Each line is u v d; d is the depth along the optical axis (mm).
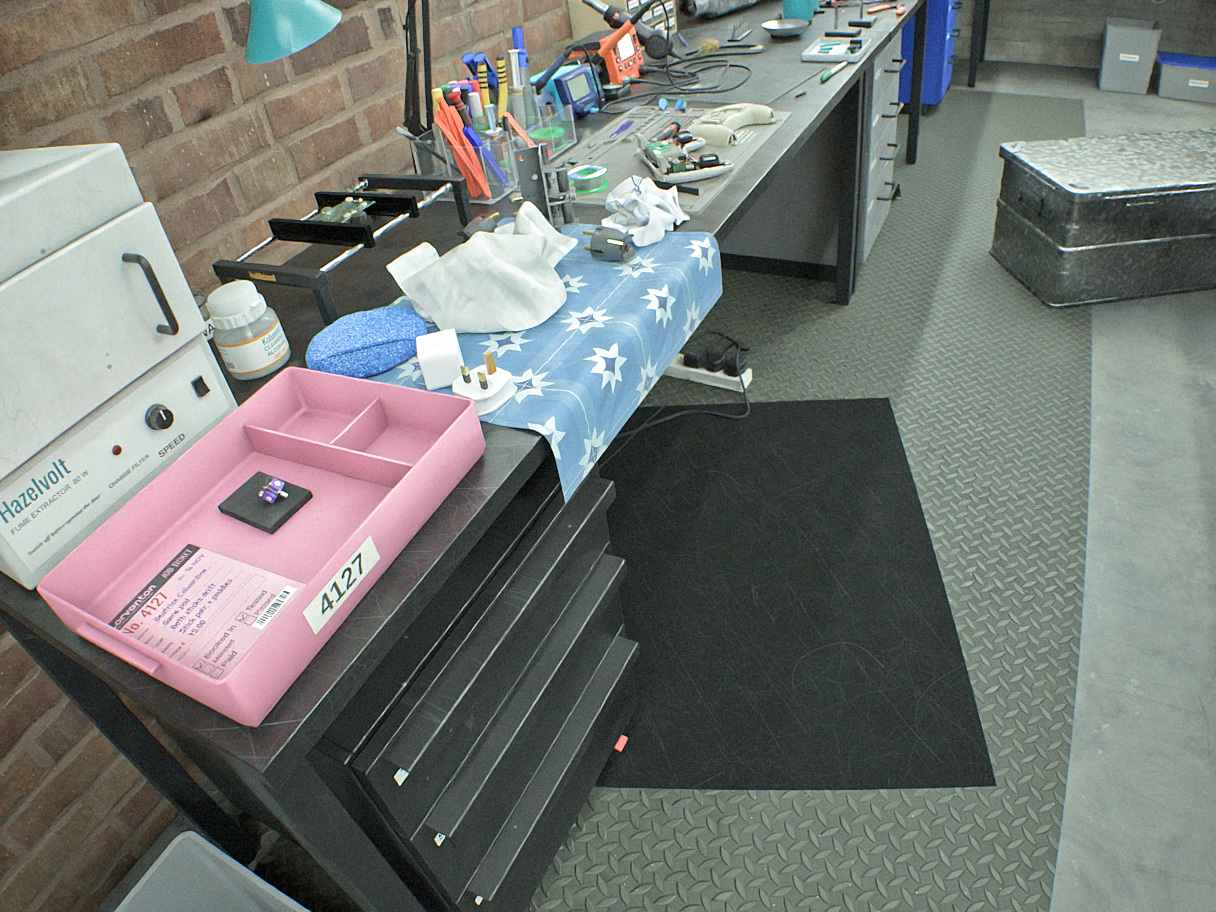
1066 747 1139
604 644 1020
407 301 924
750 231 2359
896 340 2061
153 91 961
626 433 1882
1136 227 1950
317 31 814
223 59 1042
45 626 576
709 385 2003
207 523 641
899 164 3035
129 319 626
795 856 1079
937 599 1397
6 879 955
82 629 506
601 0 1732
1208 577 1337
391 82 1345
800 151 2131
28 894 988
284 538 614
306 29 809
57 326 570
